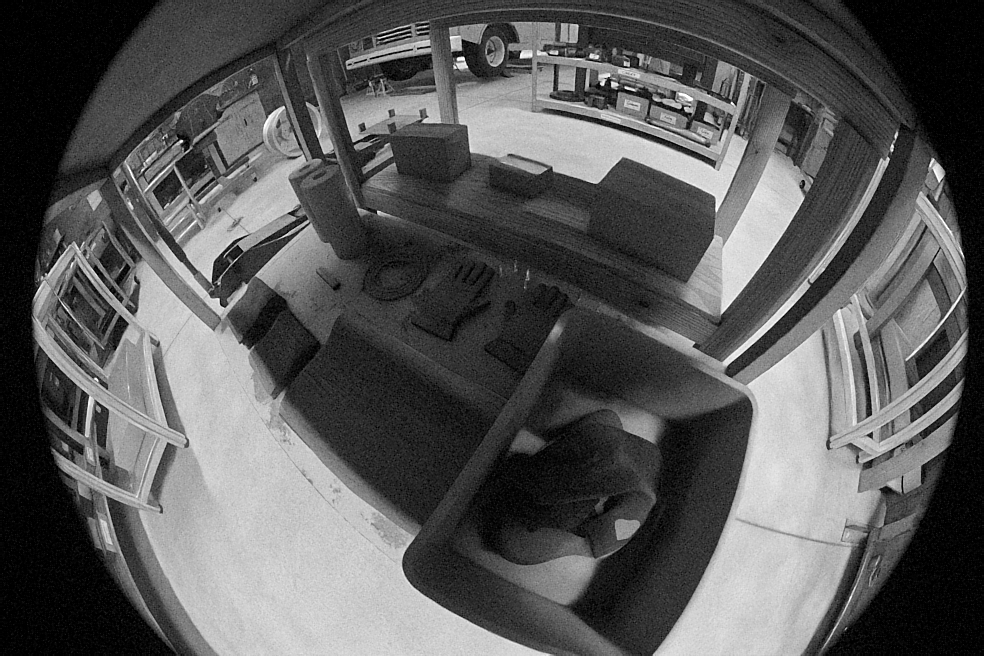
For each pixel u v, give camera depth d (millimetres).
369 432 464
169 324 875
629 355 400
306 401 490
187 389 676
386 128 1286
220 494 483
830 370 622
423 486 409
